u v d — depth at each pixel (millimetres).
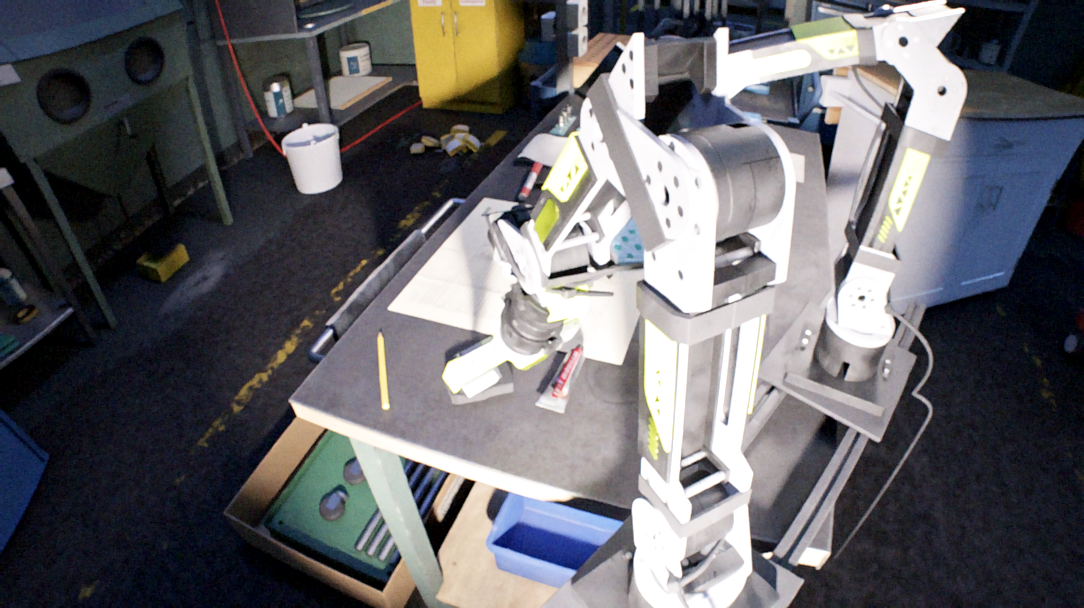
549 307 549
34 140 1661
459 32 3454
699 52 293
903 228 1750
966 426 1670
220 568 1380
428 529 1402
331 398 758
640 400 379
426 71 3717
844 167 1978
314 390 769
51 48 1624
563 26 1507
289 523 1467
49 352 2065
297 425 1636
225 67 3056
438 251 1013
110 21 1812
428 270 971
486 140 3432
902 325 792
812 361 716
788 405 728
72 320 2238
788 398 737
